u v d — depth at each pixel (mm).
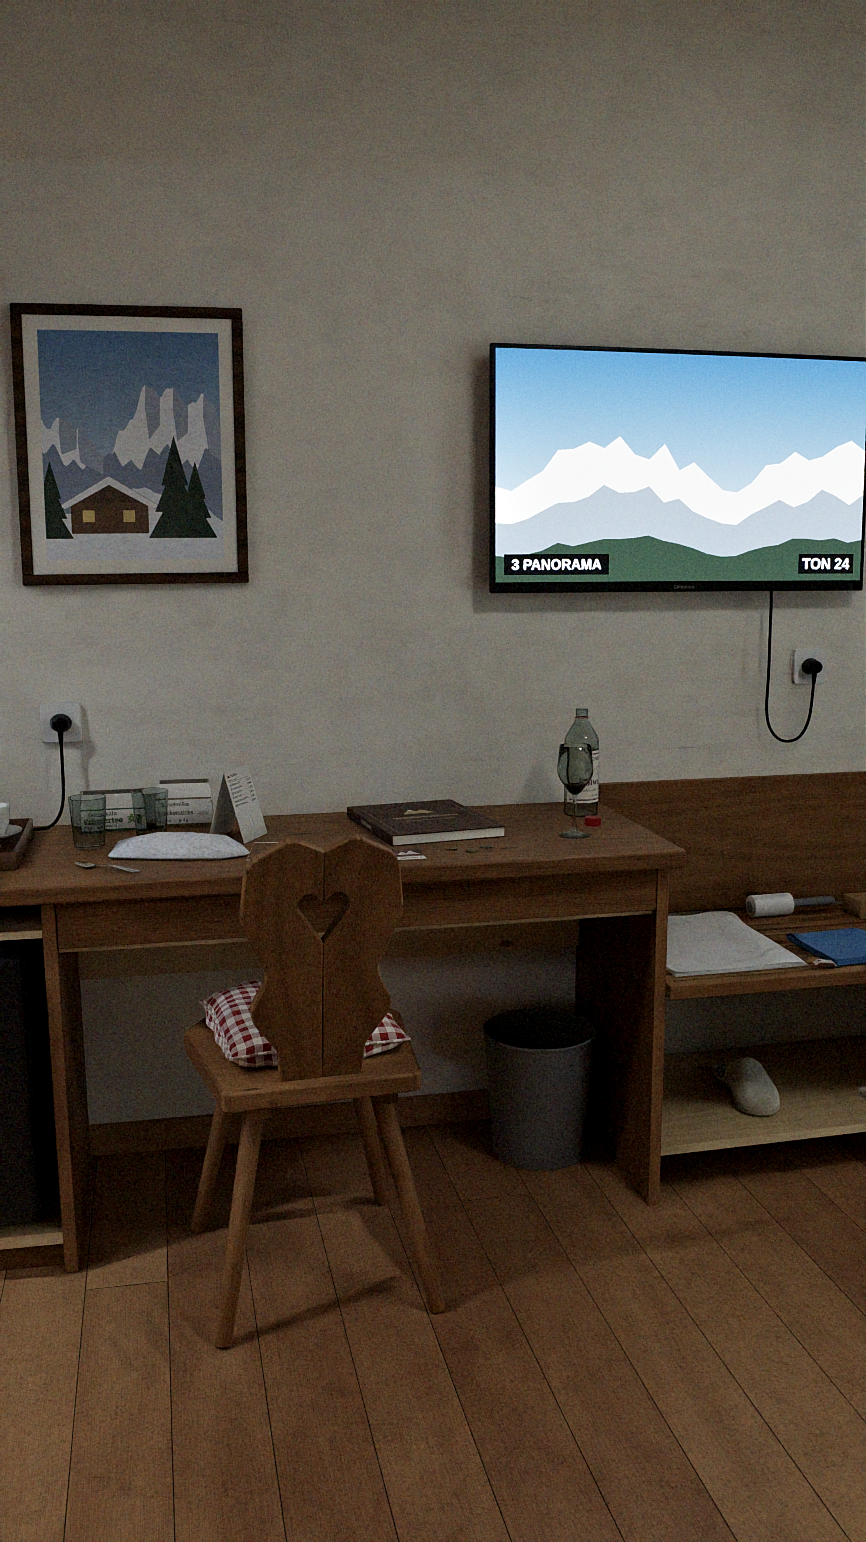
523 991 3036
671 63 2761
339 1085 2160
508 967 3018
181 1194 2689
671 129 2785
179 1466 1866
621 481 2820
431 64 2656
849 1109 2803
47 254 2558
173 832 2450
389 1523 1752
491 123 2701
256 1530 1739
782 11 2794
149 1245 2486
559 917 2505
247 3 2560
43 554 2633
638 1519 1756
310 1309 2271
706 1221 2568
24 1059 2268
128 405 2622
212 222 2615
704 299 2862
